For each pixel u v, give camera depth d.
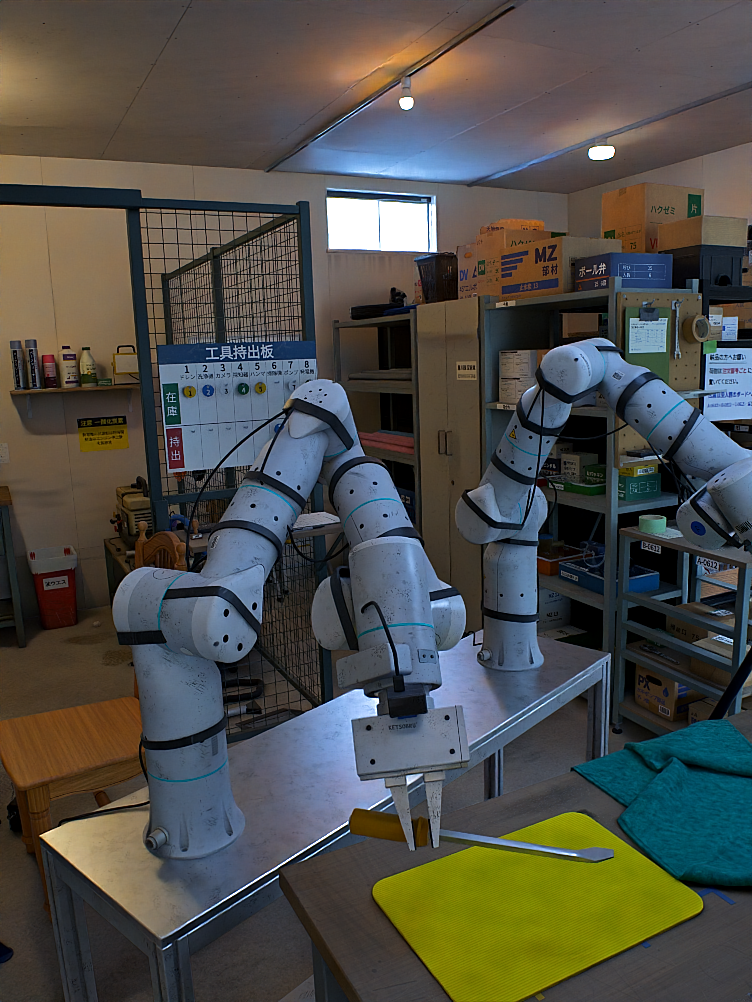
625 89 3.757
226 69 3.333
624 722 3.277
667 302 3.014
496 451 1.695
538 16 2.897
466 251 4.697
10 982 1.960
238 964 2.014
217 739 1.186
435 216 5.791
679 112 4.079
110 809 1.296
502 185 5.912
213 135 4.319
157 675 1.140
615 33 3.070
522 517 1.771
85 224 4.729
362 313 4.952
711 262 3.170
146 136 4.274
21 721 2.440
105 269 4.821
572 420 3.951
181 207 2.658
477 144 4.715
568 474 3.737
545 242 3.319
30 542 4.864
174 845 1.171
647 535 2.920
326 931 0.947
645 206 3.536
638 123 4.305
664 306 3.010
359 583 0.997
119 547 4.767
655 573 3.330
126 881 1.117
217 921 1.070
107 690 3.785
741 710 2.802
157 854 1.175
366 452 4.996
